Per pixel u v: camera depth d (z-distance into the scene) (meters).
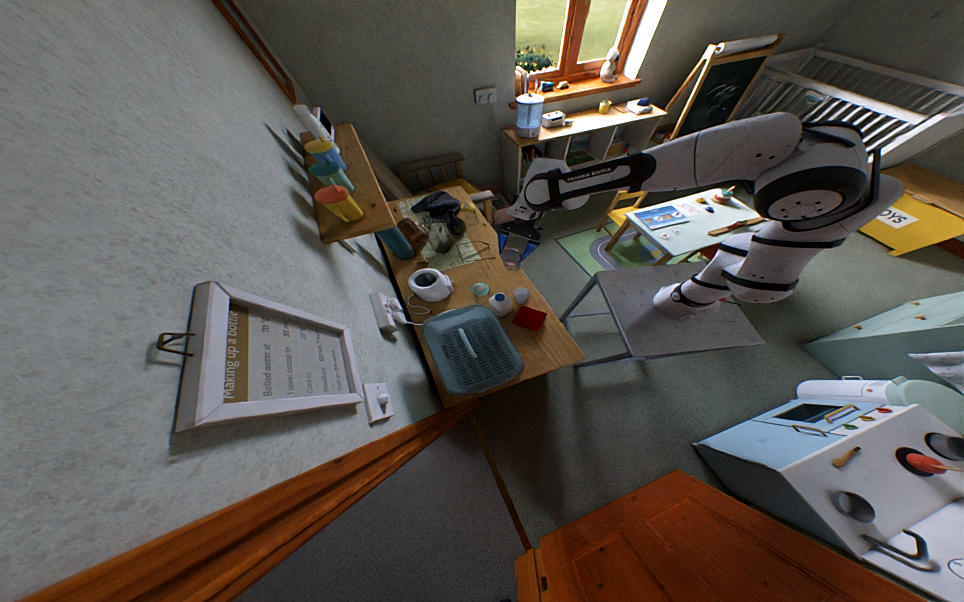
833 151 0.335
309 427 0.311
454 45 1.376
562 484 1.320
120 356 0.187
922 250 2.051
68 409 0.154
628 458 1.371
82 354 0.170
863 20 1.902
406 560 1.187
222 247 0.325
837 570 0.644
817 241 0.446
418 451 0.514
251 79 0.721
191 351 0.226
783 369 1.593
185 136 0.363
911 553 0.766
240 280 0.326
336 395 0.360
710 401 1.508
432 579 1.152
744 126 0.353
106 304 0.194
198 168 0.355
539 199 0.529
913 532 0.750
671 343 0.852
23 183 0.185
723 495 1.032
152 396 0.192
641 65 1.818
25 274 0.165
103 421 0.164
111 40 0.325
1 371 0.140
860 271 1.962
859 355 1.418
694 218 1.654
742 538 0.834
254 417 0.239
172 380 0.208
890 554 0.782
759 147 0.348
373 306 0.712
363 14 1.168
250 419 0.240
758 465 1.021
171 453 0.186
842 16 1.970
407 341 0.857
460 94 1.608
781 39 1.698
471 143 1.948
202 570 0.163
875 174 0.347
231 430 0.230
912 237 1.903
